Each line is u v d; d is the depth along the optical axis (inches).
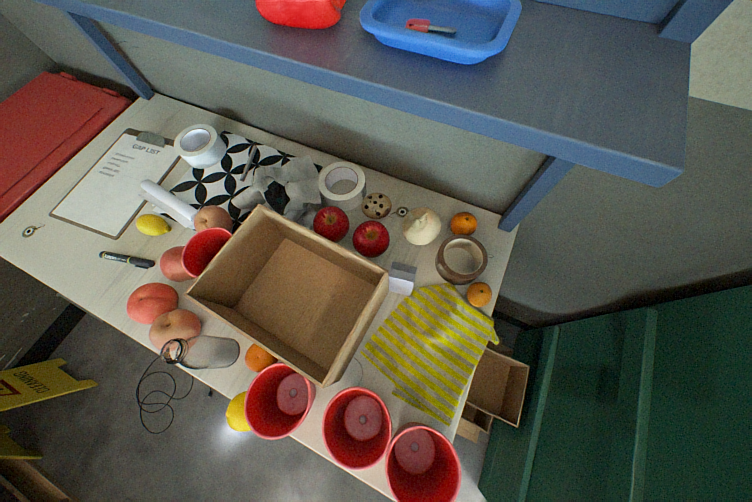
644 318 24.60
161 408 50.33
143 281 24.50
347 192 25.06
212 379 21.04
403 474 17.56
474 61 9.70
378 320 22.25
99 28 28.57
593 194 19.58
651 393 22.14
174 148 27.99
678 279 23.18
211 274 18.92
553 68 9.70
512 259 32.31
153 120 32.59
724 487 15.77
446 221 25.54
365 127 23.90
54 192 28.95
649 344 23.50
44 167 31.62
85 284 24.63
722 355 18.48
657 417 20.93
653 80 9.25
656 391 21.82
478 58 9.60
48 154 32.20
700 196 16.39
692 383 19.55
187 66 27.58
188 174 28.98
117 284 24.49
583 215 21.68
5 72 37.25
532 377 40.40
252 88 26.08
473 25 10.69
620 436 22.25
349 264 21.16
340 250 18.90
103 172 29.47
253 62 11.49
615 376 26.21
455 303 21.25
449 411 19.33
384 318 22.29
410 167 25.92
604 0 10.43
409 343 21.39
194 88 30.52
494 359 43.64
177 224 26.71
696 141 14.08
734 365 17.63
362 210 26.15
